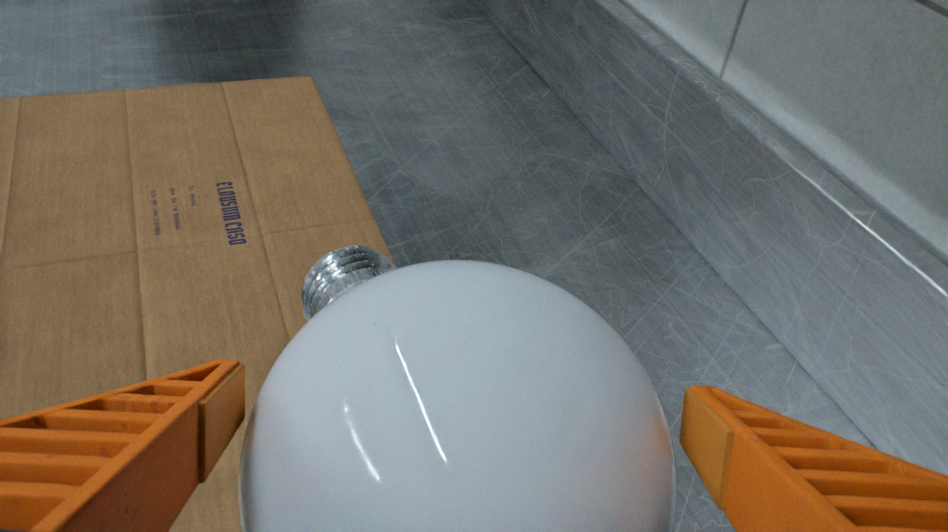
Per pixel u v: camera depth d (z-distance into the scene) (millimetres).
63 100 607
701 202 526
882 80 403
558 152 623
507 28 773
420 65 718
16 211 499
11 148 552
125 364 412
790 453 108
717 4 510
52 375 402
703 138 514
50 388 396
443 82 697
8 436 98
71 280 456
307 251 496
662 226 559
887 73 399
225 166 559
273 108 628
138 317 439
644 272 517
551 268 511
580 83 654
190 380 128
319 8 795
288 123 612
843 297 424
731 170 493
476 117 654
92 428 106
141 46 695
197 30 730
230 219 513
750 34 486
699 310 492
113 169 544
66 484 91
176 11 757
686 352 462
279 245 498
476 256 513
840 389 436
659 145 561
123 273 465
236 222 512
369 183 566
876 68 405
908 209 400
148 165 551
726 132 492
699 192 527
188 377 128
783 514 98
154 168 549
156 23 733
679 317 486
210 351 424
